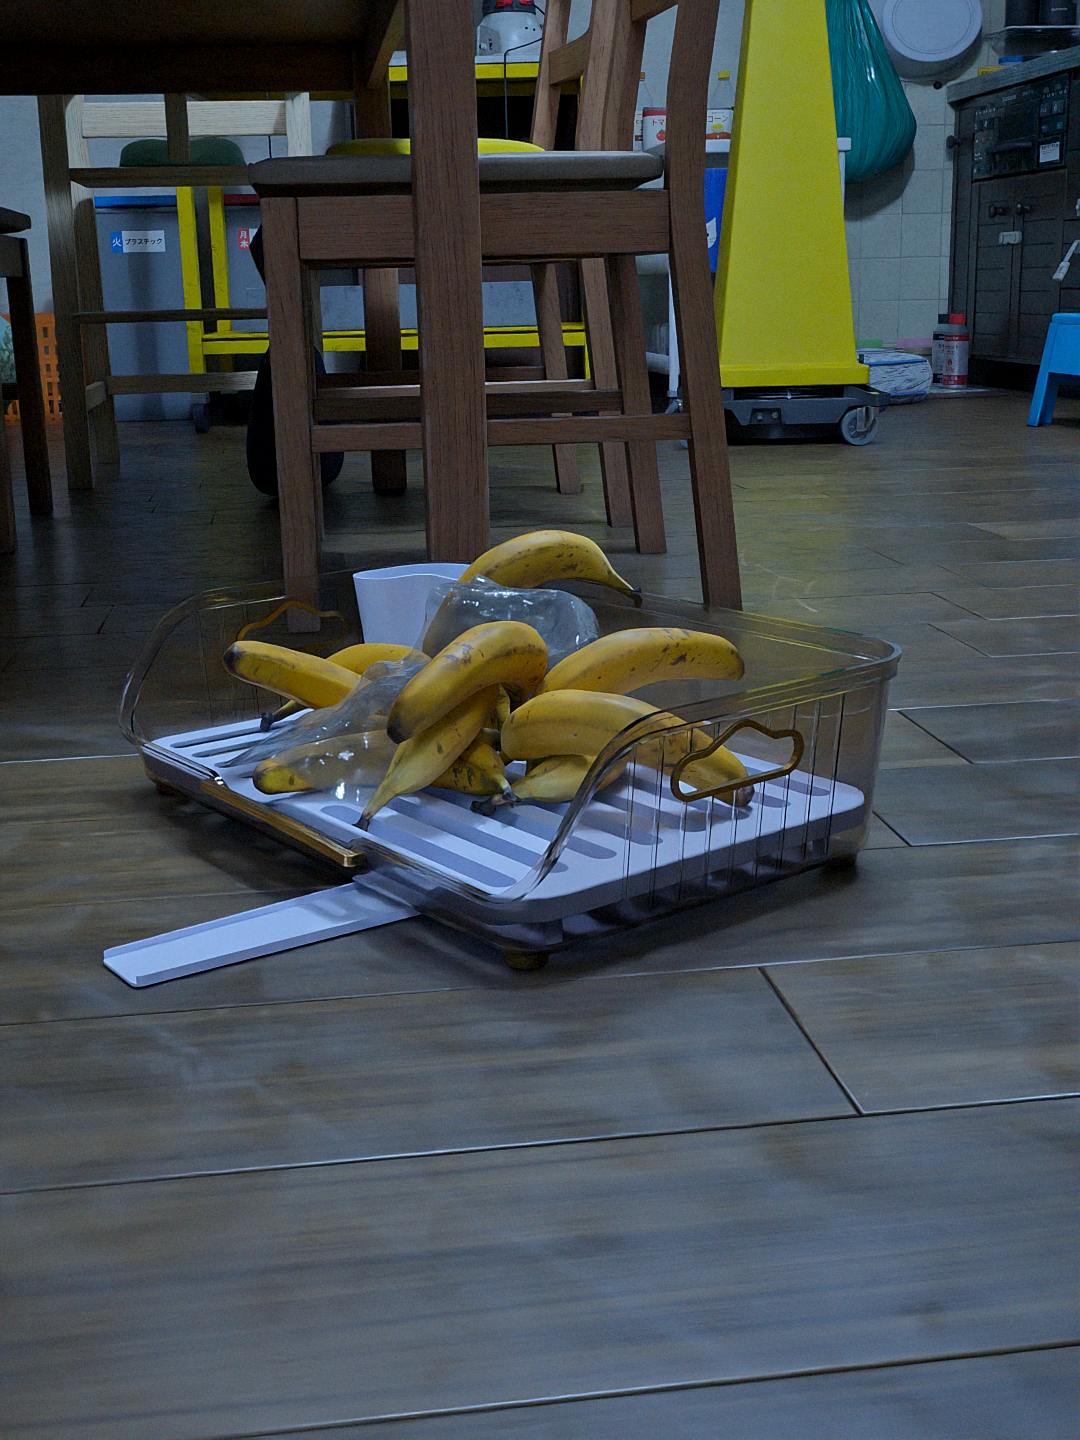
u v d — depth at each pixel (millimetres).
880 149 4521
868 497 2482
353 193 1568
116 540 2241
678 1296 548
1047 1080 687
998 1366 509
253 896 917
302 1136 657
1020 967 798
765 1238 579
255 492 2728
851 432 3231
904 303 4868
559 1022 752
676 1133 654
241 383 3223
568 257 1932
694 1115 665
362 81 2511
